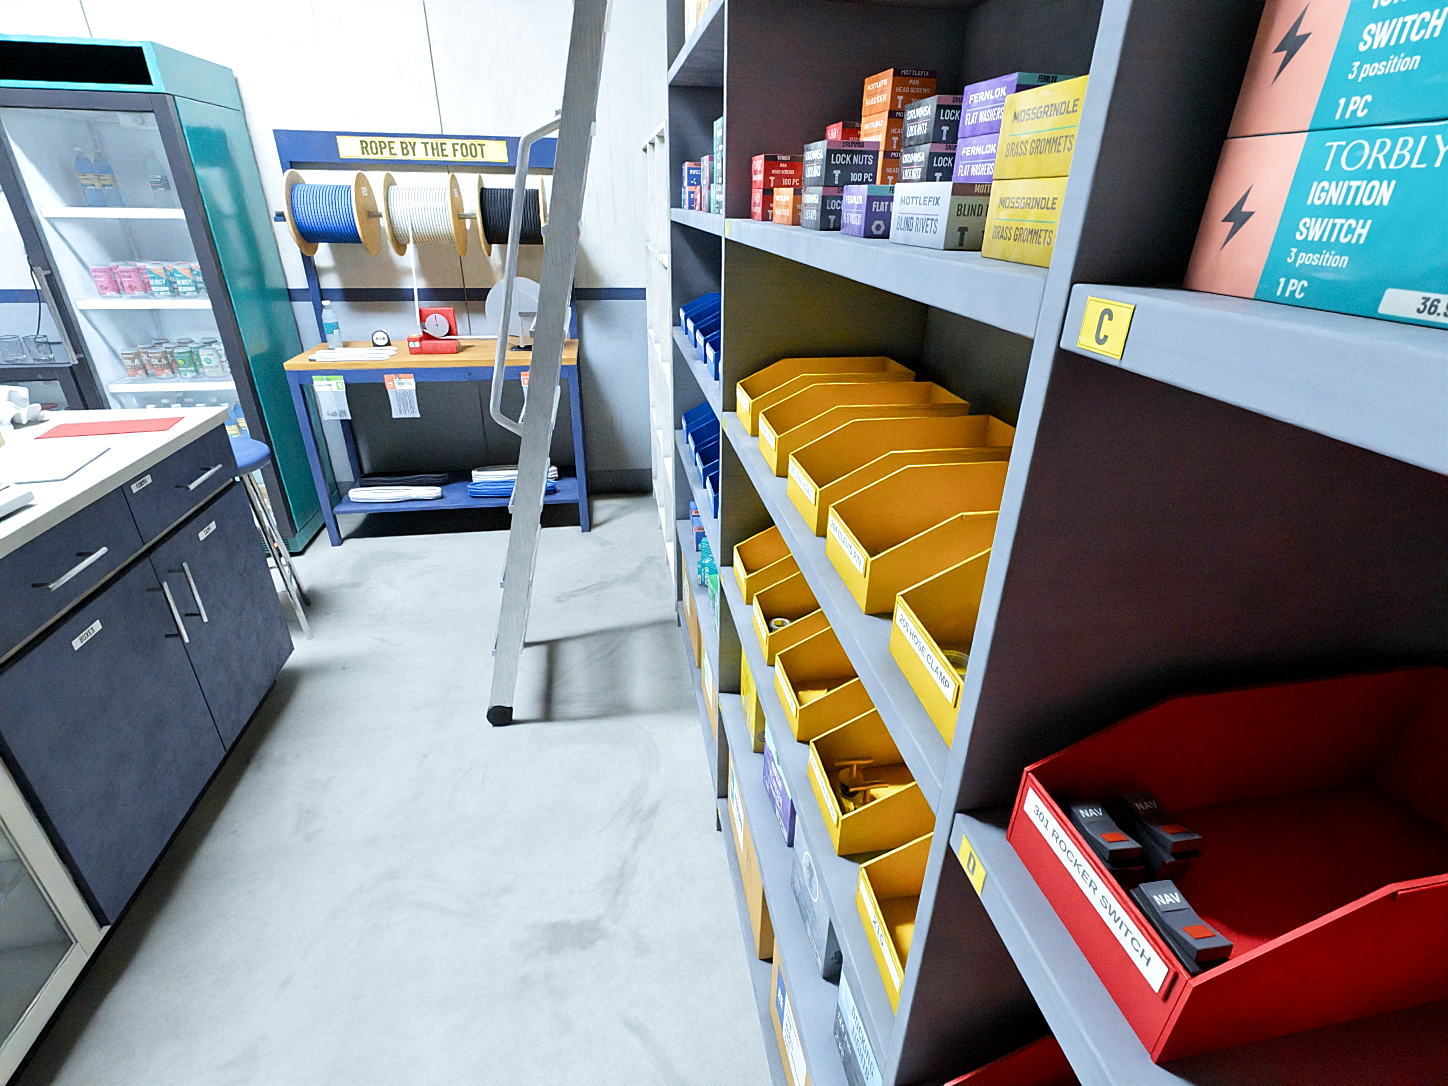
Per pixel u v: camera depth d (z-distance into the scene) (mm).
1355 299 240
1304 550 424
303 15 2829
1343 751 479
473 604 2861
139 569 1615
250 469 2321
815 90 1141
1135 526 395
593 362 3620
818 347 1329
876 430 958
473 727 2203
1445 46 210
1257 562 422
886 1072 642
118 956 1530
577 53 1484
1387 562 441
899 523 816
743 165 1172
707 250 2149
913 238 564
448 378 3056
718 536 1636
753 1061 1364
